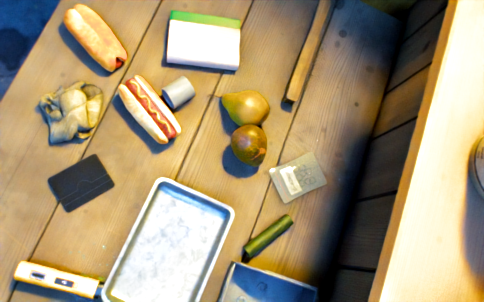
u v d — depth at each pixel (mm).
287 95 863
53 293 731
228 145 855
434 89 389
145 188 802
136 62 853
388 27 1001
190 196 807
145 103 792
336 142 906
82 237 760
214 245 796
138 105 787
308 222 854
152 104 797
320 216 862
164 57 868
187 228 798
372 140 938
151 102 798
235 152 796
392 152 807
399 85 919
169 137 792
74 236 758
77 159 788
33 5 1713
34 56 814
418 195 357
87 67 830
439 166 368
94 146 800
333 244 854
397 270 338
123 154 807
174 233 791
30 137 779
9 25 1676
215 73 883
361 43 975
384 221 726
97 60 805
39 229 748
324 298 833
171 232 790
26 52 1666
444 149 373
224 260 803
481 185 359
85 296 715
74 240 756
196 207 810
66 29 838
